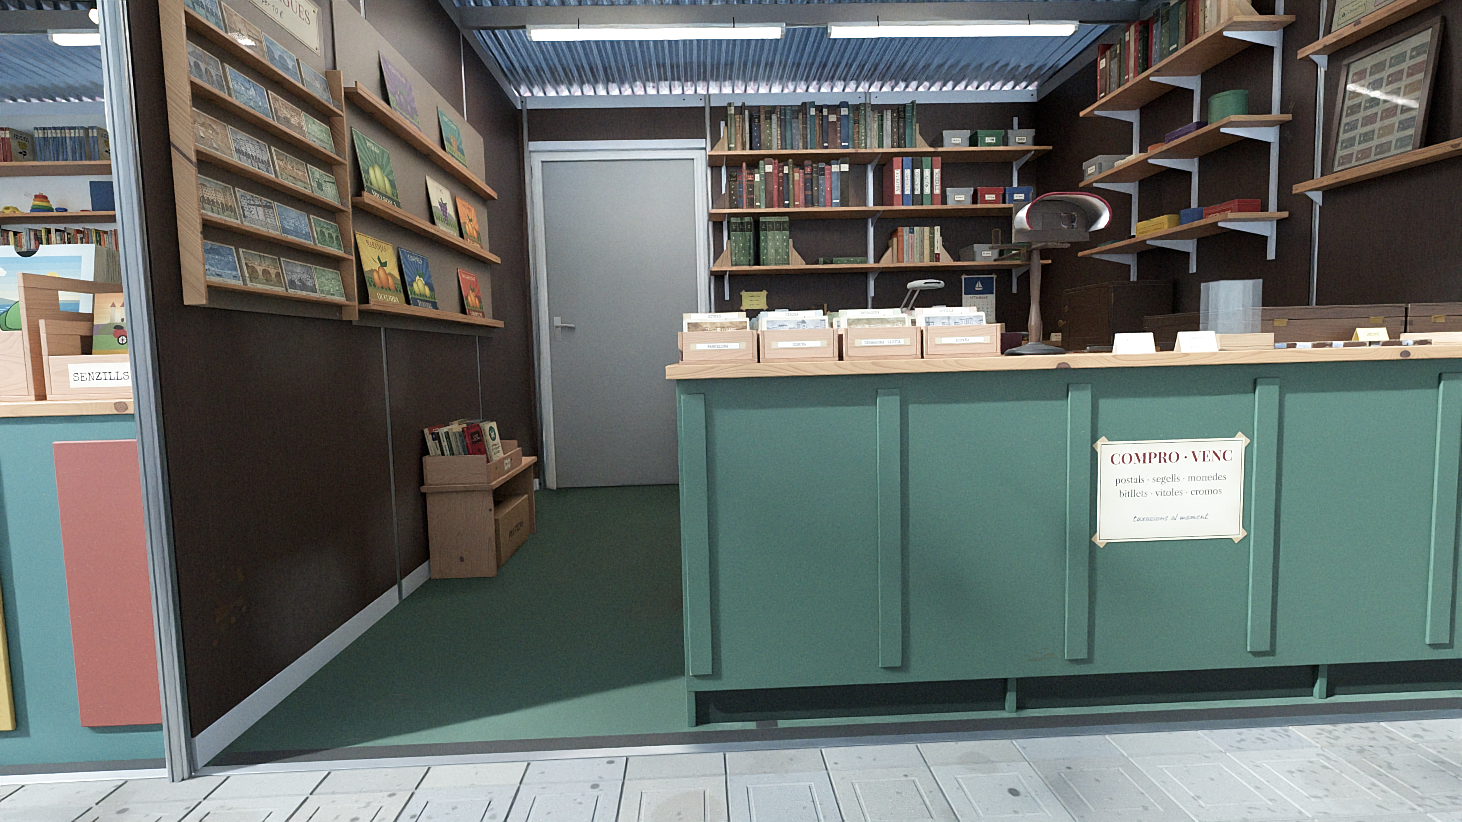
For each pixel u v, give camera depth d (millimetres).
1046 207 1541
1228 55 2720
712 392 1458
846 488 1485
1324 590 1543
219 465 1506
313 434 1876
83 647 1428
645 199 4255
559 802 1284
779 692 1545
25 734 1447
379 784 1354
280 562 1713
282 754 1463
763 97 4235
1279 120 2466
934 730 1490
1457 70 1942
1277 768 1330
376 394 2249
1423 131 1988
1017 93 4291
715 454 1469
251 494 1610
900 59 3846
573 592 2432
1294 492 1523
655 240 4276
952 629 1517
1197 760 1362
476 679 1787
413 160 2588
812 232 4310
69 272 1644
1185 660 1543
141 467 1328
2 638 1421
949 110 4285
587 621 2161
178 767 1377
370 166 2201
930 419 1480
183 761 1383
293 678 1750
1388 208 2145
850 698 1552
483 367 3380
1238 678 1583
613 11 3210
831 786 1315
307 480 1841
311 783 1363
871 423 1476
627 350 4321
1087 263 3799
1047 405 1487
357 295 2130
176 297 1395
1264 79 2594
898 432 1472
